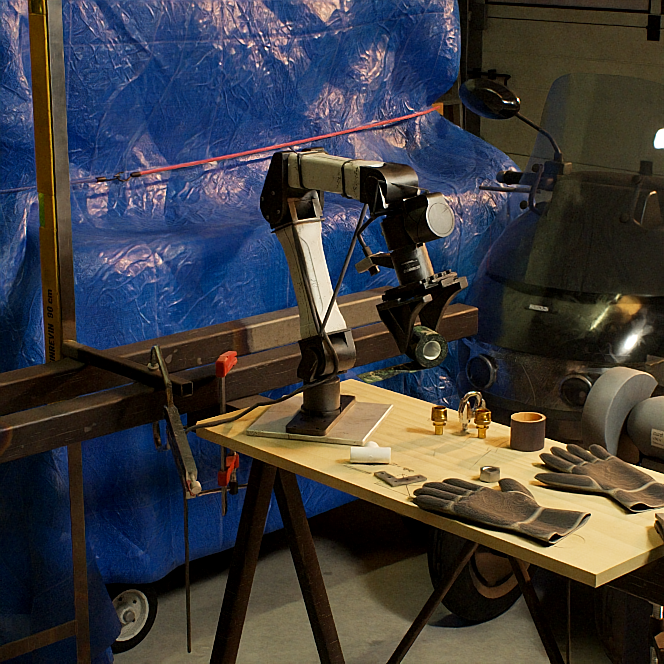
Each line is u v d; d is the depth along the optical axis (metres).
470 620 3.993
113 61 3.721
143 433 3.578
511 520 2.217
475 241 4.292
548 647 2.408
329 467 2.464
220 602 4.096
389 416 2.710
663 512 2.281
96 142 3.785
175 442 2.561
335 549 4.434
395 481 2.394
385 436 2.608
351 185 2.469
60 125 2.829
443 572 3.791
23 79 3.512
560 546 2.160
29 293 3.387
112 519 3.596
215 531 3.802
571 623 3.976
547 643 2.408
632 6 6.490
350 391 2.850
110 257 3.483
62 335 2.921
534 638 3.895
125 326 3.524
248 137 4.093
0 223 3.530
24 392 2.796
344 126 4.279
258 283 3.798
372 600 4.108
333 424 2.620
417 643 3.868
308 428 2.584
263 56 4.000
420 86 4.451
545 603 4.090
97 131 3.774
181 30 3.814
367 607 4.067
